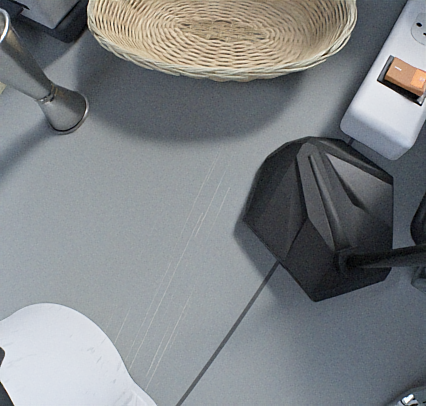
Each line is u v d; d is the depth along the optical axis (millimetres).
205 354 230
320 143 236
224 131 268
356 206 217
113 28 271
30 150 291
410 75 211
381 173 227
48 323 218
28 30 331
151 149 273
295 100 266
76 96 280
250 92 273
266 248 242
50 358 185
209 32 289
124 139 279
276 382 219
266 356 224
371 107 216
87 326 237
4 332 185
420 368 205
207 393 223
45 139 291
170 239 253
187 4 301
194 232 252
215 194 257
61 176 280
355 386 210
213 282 242
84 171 277
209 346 231
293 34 277
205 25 293
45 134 292
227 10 295
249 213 235
